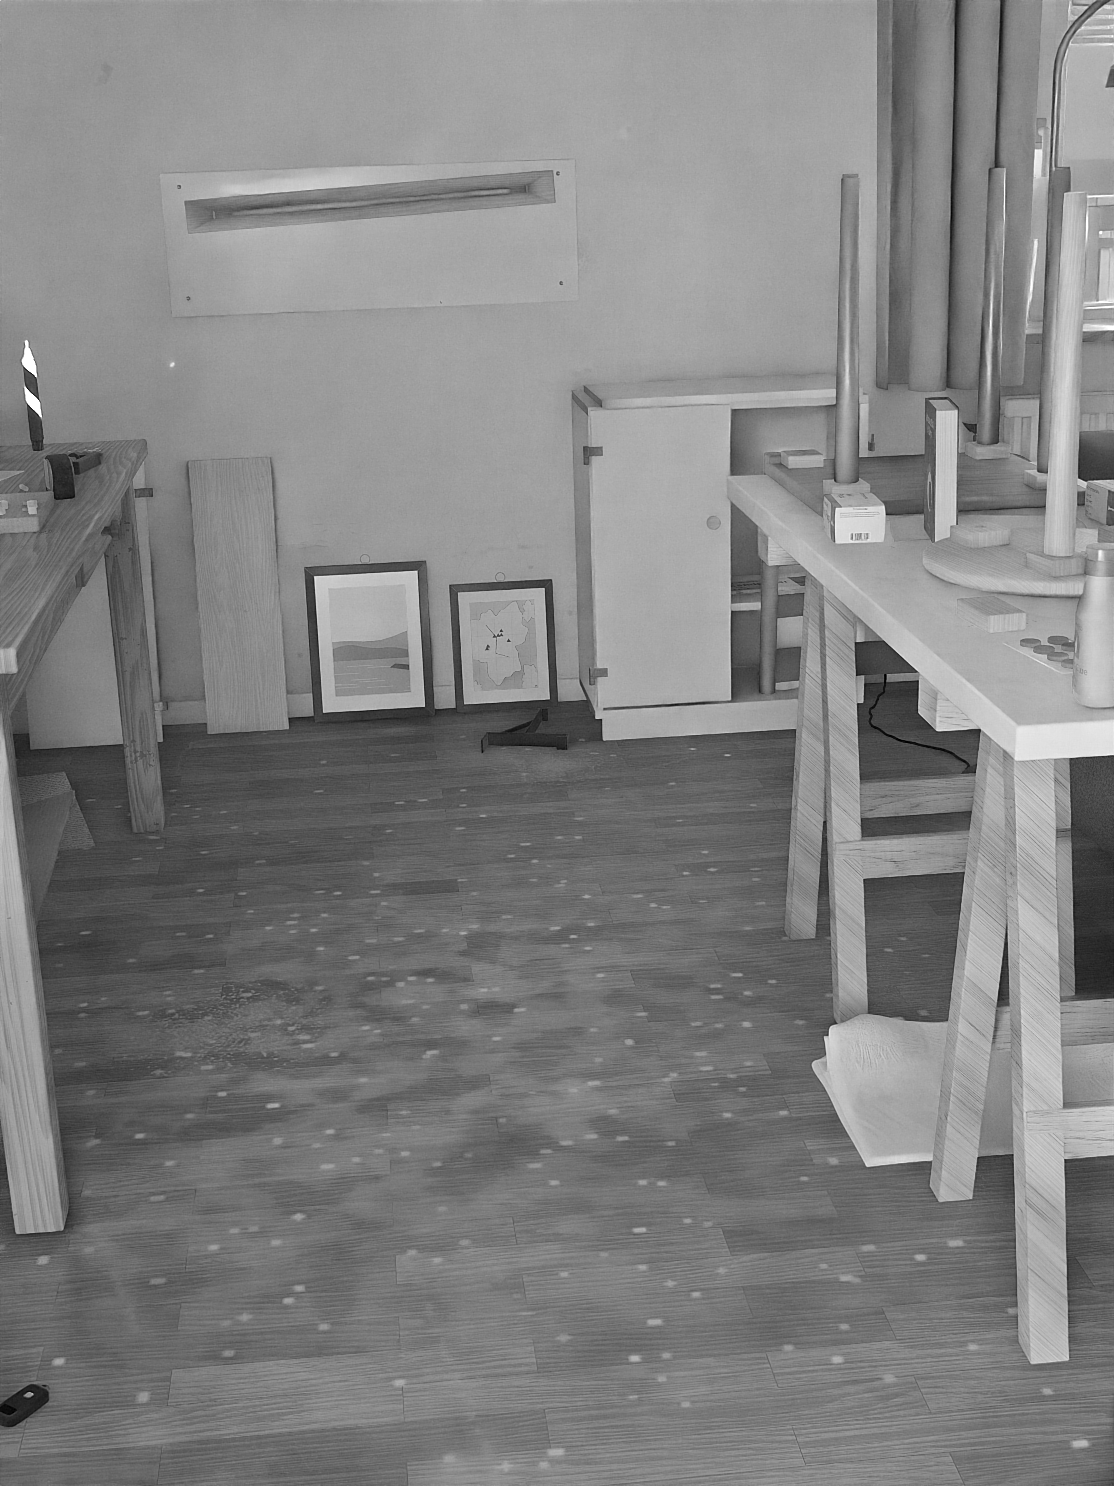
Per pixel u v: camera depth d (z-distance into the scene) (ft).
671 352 14.494
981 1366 6.904
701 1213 7.943
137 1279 7.608
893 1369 6.905
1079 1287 7.351
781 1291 7.392
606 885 11.436
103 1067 9.376
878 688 15.235
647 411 13.322
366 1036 9.611
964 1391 6.771
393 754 13.999
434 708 14.862
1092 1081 8.869
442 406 14.435
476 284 14.130
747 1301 7.336
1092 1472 6.342
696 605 13.763
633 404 13.306
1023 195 13.558
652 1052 9.346
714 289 14.390
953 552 7.910
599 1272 7.555
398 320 14.218
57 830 9.304
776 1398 6.769
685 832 12.255
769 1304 7.313
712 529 13.529
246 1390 6.907
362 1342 7.163
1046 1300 6.892
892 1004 9.770
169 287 13.915
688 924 10.837
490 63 13.760
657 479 13.468
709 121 14.033
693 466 13.468
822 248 14.383
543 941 10.673
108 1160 8.511
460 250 14.048
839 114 14.113
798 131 14.118
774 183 14.209
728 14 13.829
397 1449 6.569
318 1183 8.269
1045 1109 6.822
